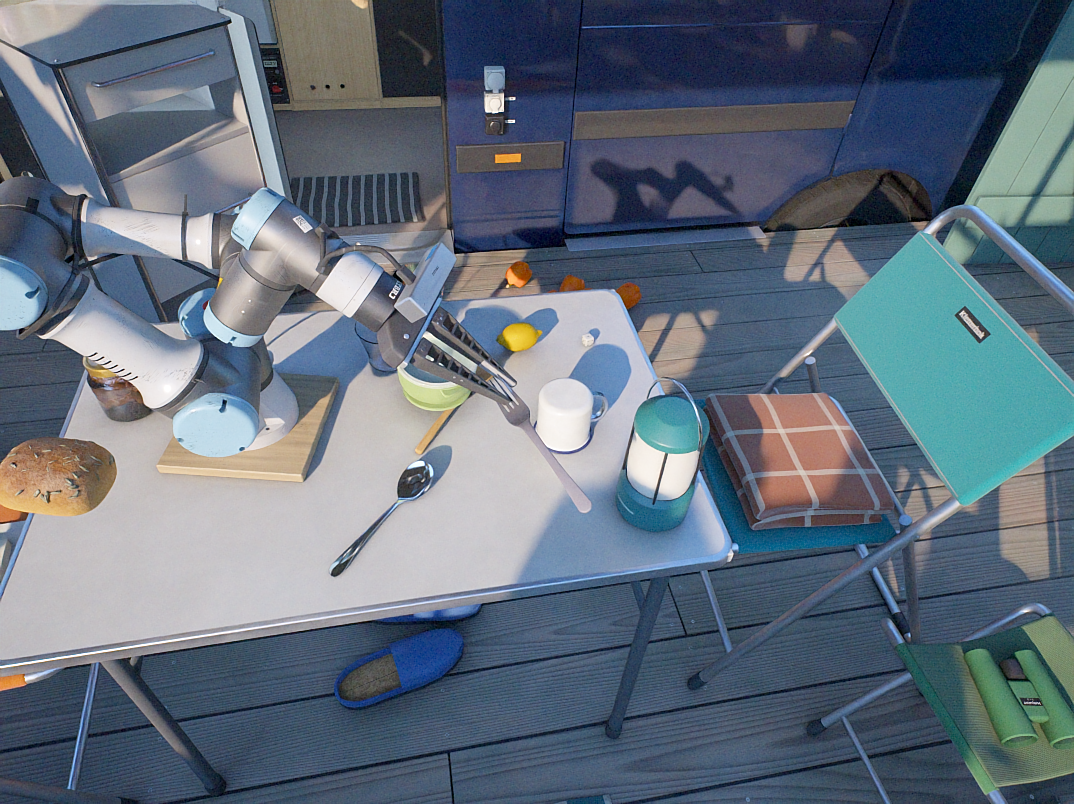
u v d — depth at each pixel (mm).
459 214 2587
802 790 1370
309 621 831
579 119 2408
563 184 2580
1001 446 1062
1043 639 1162
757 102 2499
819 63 2442
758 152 2639
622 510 941
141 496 946
